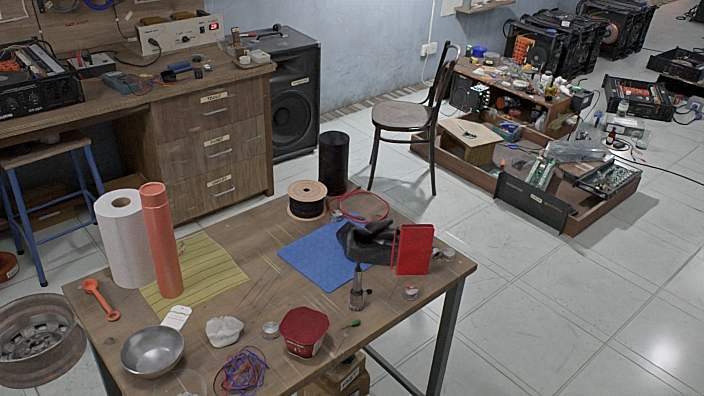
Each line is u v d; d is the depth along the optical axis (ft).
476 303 8.505
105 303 4.373
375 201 5.861
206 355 4.052
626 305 8.618
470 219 10.386
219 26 9.748
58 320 7.657
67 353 7.183
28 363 6.810
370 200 5.872
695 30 22.169
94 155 10.414
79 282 4.633
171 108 8.397
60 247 9.174
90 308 4.391
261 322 4.348
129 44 9.512
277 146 11.554
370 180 10.932
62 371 7.070
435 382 5.973
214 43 9.768
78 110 7.376
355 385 6.694
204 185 9.495
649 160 12.687
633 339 8.026
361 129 13.358
